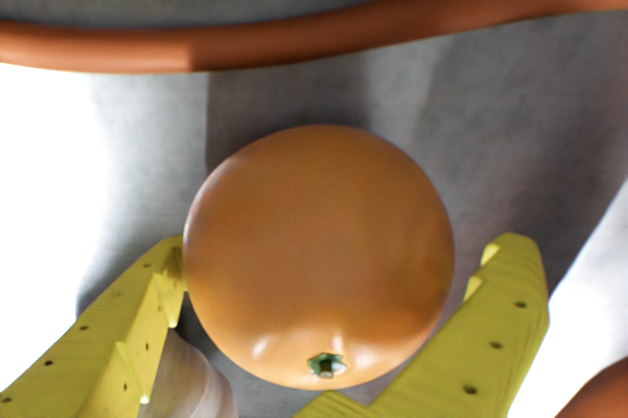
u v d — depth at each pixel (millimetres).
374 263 85
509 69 102
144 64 98
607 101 105
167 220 131
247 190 90
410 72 103
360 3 92
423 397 74
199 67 99
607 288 139
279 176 88
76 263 142
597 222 125
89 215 131
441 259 91
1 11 99
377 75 104
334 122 111
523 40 98
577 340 153
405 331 92
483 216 125
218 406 141
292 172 87
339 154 88
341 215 84
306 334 90
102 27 100
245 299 90
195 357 141
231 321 94
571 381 166
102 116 113
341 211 84
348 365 94
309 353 93
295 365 97
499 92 105
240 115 111
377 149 90
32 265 144
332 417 61
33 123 115
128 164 120
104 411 91
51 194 127
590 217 124
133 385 103
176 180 123
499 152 114
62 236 136
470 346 79
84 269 144
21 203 130
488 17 88
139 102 110
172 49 96
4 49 98
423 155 115
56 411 84
